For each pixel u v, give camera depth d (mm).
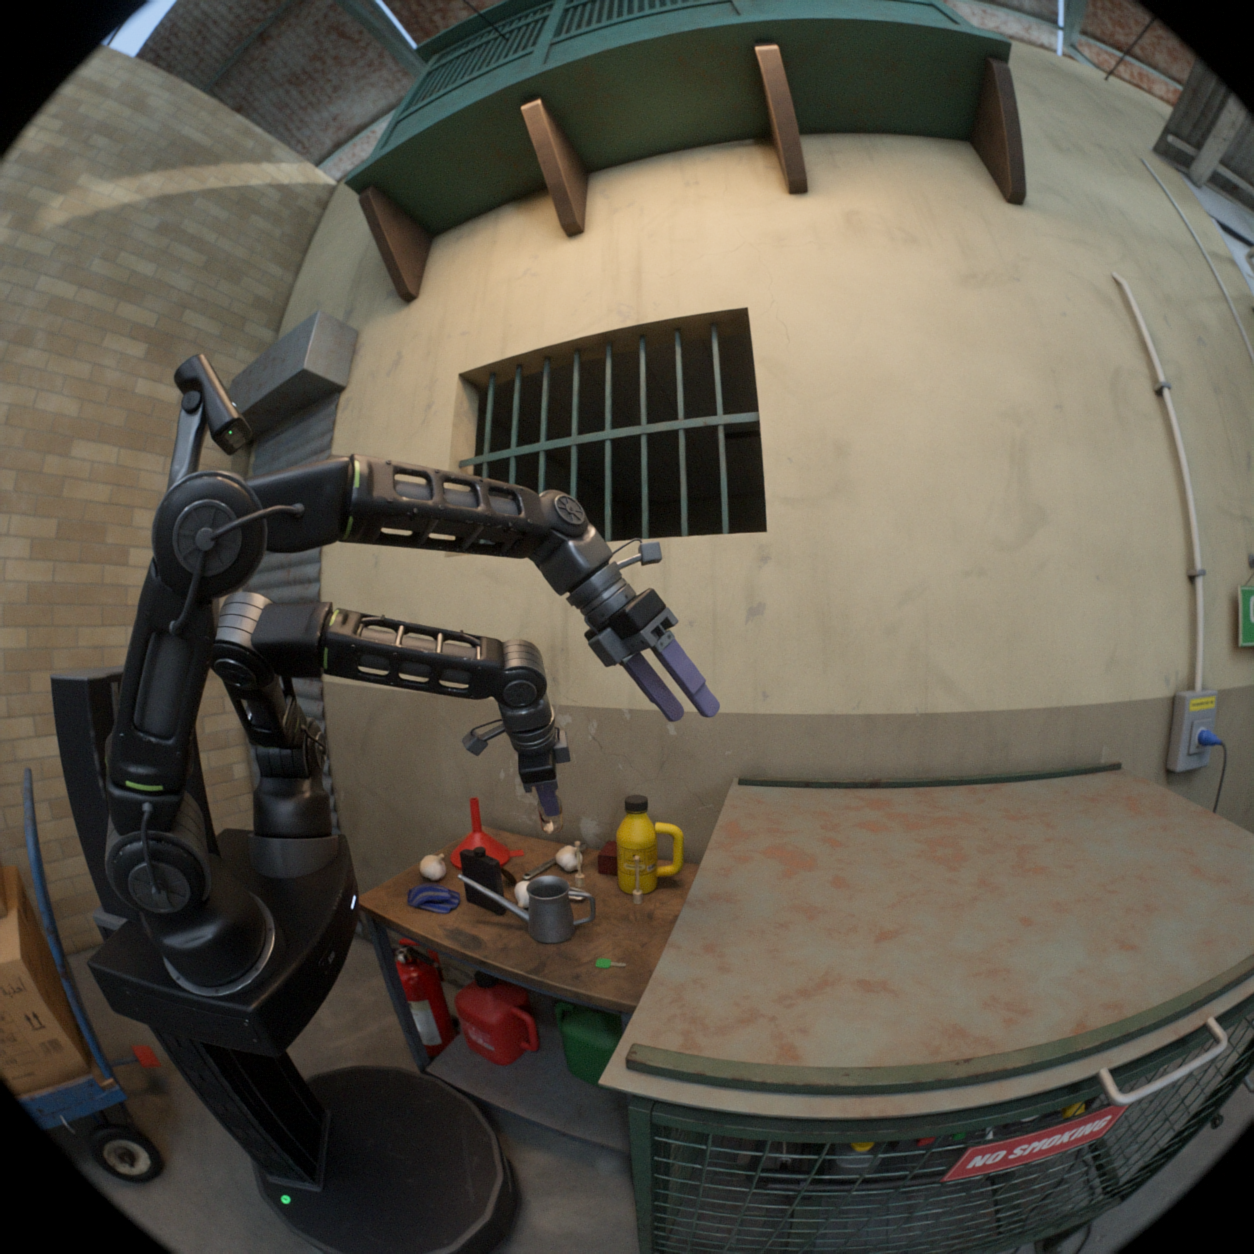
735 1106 205
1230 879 189
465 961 655
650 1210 228
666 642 477
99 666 1001
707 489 3521
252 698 431
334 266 1583
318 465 284
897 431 881
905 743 878
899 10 389
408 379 1329
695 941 421
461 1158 463
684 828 1030
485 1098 672
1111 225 583
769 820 731
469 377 1289
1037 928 314
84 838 248
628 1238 380
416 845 1306
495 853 969
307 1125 374
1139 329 616
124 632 1128
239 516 239
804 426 947
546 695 556
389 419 1350
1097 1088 110
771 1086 214
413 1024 747
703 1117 221
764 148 944
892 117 737
